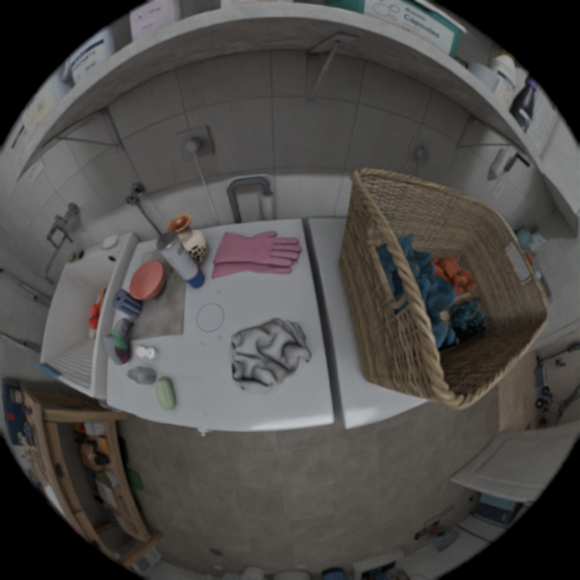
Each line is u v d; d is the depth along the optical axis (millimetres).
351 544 379
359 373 342
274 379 306
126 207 407
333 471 790
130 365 323
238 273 445
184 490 631
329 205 558
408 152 354
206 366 342
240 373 299
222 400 312
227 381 331
